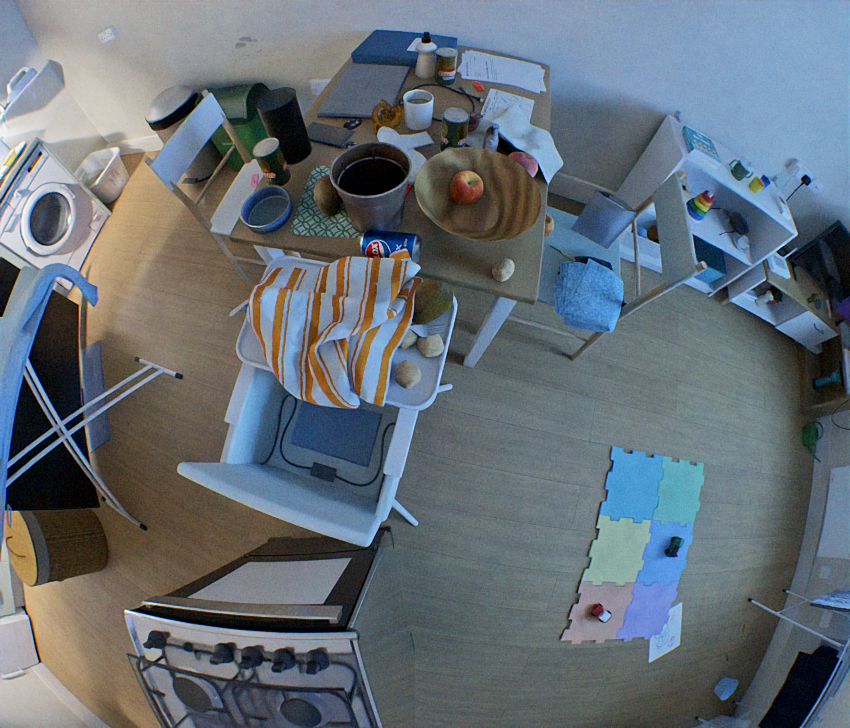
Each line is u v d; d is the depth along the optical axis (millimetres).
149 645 367
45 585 1031
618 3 633
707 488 1276
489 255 749
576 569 1210
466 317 1501
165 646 399
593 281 983
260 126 1445
